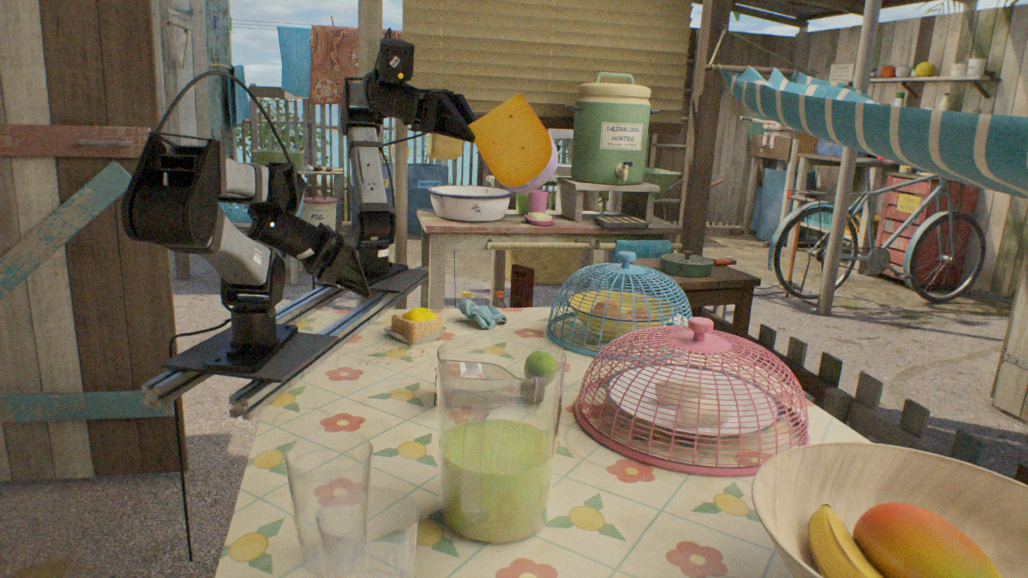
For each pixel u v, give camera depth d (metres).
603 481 0.785
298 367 0.977
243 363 0.953
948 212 4.576
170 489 2.088
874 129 1.647
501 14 2.611
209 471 2.201
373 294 2.850
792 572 0.548
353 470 0.782
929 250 5.022
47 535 1.832
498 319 1.309
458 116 1.164
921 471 0.687
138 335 2.007
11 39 1.738
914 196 5.019
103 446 2.071
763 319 4.166
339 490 0.741
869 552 0.582
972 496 0.658
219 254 0.867
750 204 7.028
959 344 3.849
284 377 0.939
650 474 0.806
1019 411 2.841
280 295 1.027
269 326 1.011
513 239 2.439
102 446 2.071
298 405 0.941
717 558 0.656
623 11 2.723
